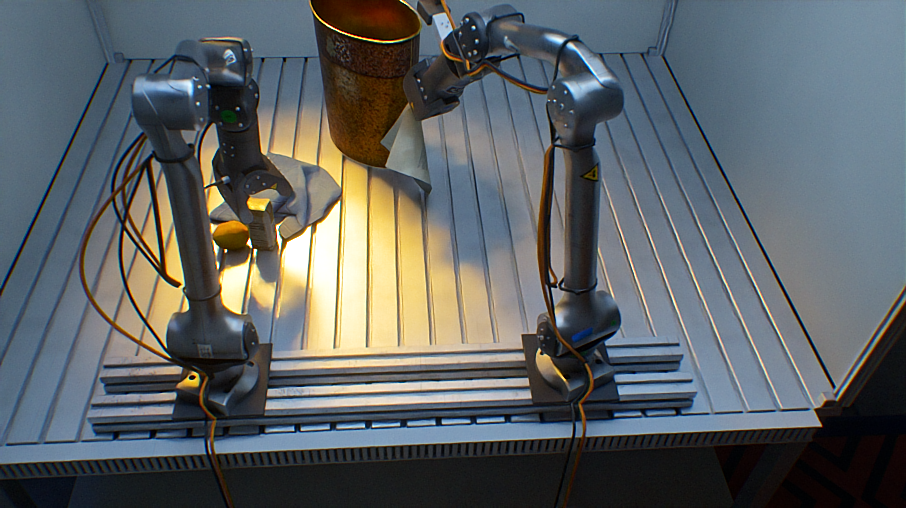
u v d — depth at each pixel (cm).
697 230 151.3
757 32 146.1
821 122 125.3
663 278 140.9
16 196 140.9
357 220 149.2
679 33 185.3
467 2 184.5
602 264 142.4
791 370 127.3
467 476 163.0
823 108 124.6
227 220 146.6
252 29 185.8
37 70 150.8
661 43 193.6
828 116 123.3
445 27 125.5
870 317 113.9
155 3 179.6
